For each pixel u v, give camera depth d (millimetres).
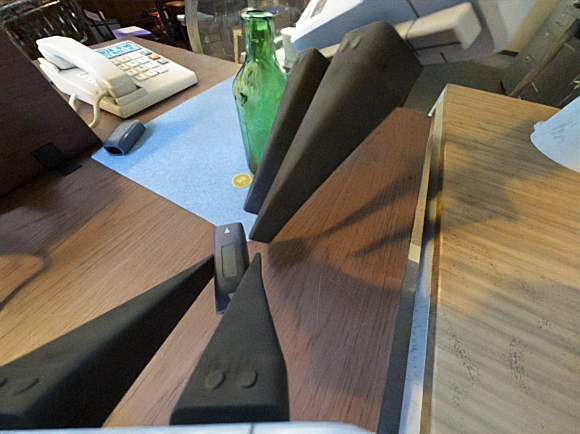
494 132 393
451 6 52
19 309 166
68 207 229
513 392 159
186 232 217
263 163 133
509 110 453
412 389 184
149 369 147
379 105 76
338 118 77
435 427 145
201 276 131
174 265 195
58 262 191
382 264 205
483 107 455
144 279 185
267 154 130
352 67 68
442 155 352
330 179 275
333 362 155
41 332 158
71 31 1216
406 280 837
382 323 172
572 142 325
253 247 210
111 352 65
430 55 73
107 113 348
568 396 158
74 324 162
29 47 959
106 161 273
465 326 186
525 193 295
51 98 237
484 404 154
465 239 243
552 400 157
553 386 162
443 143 372
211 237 214
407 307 774
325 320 172
